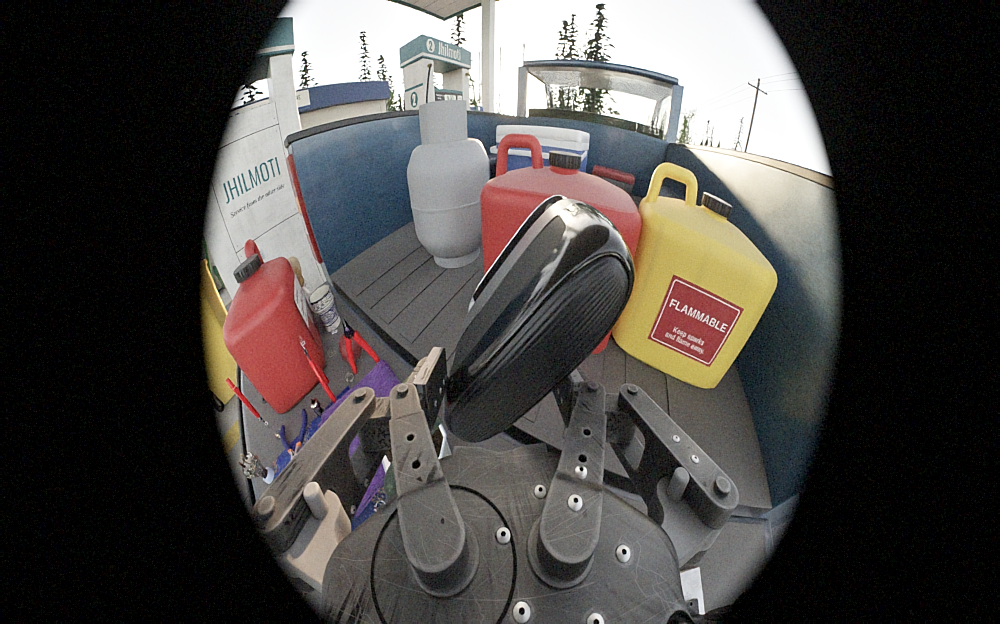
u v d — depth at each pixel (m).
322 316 0.434
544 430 0.355
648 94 1.836
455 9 3.728
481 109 3.442
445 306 0.588
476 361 0.094
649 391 0.404
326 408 0.313
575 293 0.075
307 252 1.321
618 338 0.480
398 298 0.597
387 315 0.540
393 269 0.722
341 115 4.008
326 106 3.399
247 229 0.743
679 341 0.373
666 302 0.362
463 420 0.098
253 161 0.675
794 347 0.218
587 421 0.058
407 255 0.793
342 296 0.658
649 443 0.058
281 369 0.254
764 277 0.226
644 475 0.057
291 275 0.334
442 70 2.514
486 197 0.388
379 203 0.859
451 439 0.329
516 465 0.050
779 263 0.295
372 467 0.058
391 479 0.166
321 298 0.418
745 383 0.364
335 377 0.373
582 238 0.079
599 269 0.073
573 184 0.354
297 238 1.200
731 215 0.545
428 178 0.523
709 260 0.283
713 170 0.693
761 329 0.341
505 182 0.380
